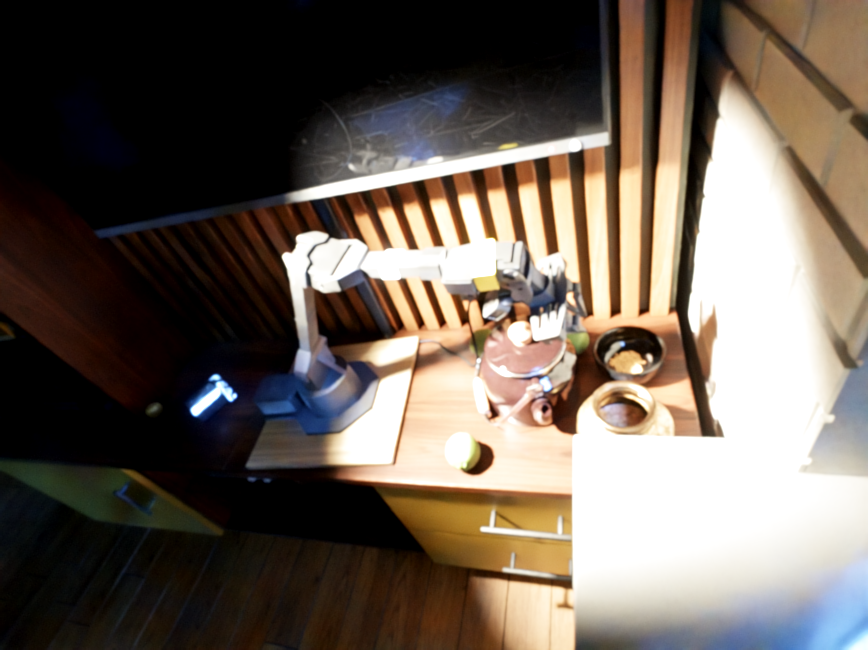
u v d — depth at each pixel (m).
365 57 0.650
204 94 0.740
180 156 0.837
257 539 1.530
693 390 1.001
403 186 0.877
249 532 1.458
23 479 1.458
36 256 1.018
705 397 0.883
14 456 1.295
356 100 0.698
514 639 1.128
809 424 0.451
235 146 0.799
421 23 0.606
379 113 0.705
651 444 0.540
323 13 0.620
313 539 1.370
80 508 1.594
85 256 1.116
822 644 0.381
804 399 0.445
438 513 0.965
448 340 1.117
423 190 0.906
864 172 0.326
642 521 0.485
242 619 1.356
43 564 1.719
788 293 0.476
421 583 1.282
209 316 1.332
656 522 0.480
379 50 0.640
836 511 0.443
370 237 0.984
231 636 1.330
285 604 1.350
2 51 0.754
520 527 0.931
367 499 1.151
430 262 0.674
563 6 0.562
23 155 0.911
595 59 0.596
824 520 0.440
